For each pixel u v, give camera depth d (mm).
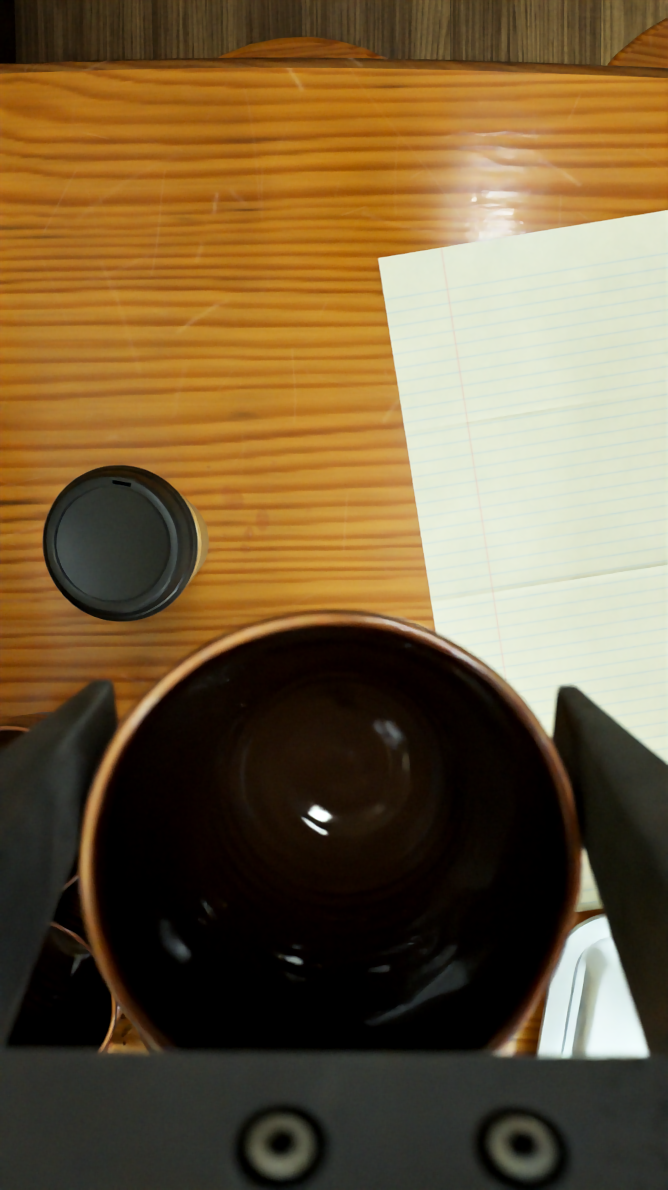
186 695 161
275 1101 76
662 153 479
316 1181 70
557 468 492
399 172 482
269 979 183
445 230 484
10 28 1166
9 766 139
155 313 491
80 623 505
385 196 484
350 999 180
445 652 152
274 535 499
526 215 483
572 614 498
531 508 494
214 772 215
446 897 202
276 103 481
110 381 494
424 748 231
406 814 233
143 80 481
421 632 152
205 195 485
